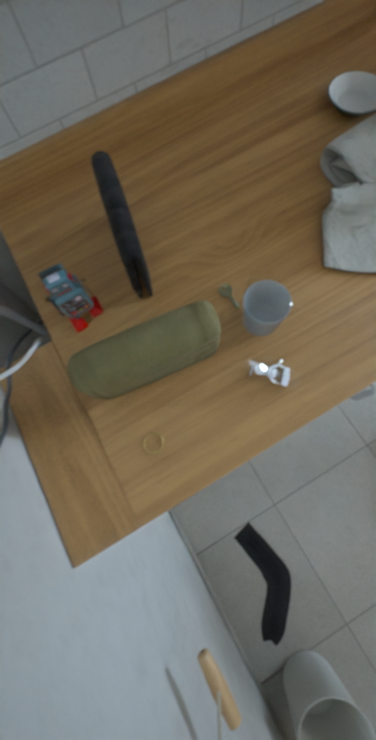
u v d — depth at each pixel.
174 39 0.540
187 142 0.616
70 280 0.429
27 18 0.431
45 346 0.516
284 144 0.598
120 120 0.590
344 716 0.993
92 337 0.515
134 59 0.534
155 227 0.566
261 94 0.637
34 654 0.298
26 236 0.580
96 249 0.562
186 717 0.502
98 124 0.576
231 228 0.554
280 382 0.473
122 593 0.521
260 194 0.570
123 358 0.370
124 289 0.536
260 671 1.105
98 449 0.465
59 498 0.450
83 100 0.546
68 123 0.564
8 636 0.282
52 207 0.595
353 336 0.485
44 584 0.360
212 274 0.532
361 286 0.507
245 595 1.170
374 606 1.134
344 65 0.643
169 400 0.478
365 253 0.513
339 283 0.511
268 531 1.223
